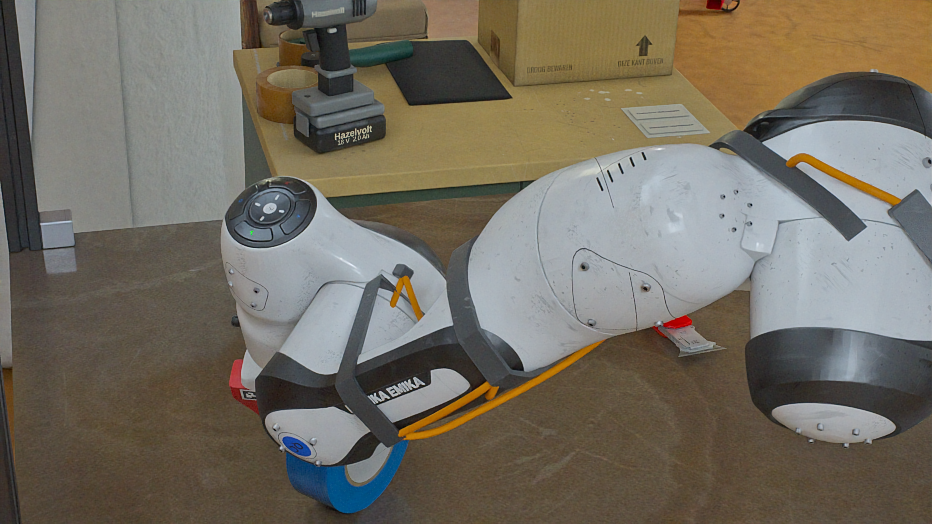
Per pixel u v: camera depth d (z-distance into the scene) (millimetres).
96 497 1469
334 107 2135
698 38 4845
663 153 869
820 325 824
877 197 836
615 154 906
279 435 1089
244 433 1571
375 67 2455
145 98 2790
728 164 871
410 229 1991
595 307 899
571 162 2167
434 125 2254
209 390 1639
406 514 1461
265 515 1452
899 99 866
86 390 1632
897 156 852
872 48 4815
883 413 822
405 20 3545
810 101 880
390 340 1095
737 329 1791
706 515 1475
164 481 1494
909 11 5150
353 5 2082
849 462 1561
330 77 2122
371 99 2166
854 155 853
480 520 1457
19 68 1792
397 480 1508
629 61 2434
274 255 1097
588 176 898
